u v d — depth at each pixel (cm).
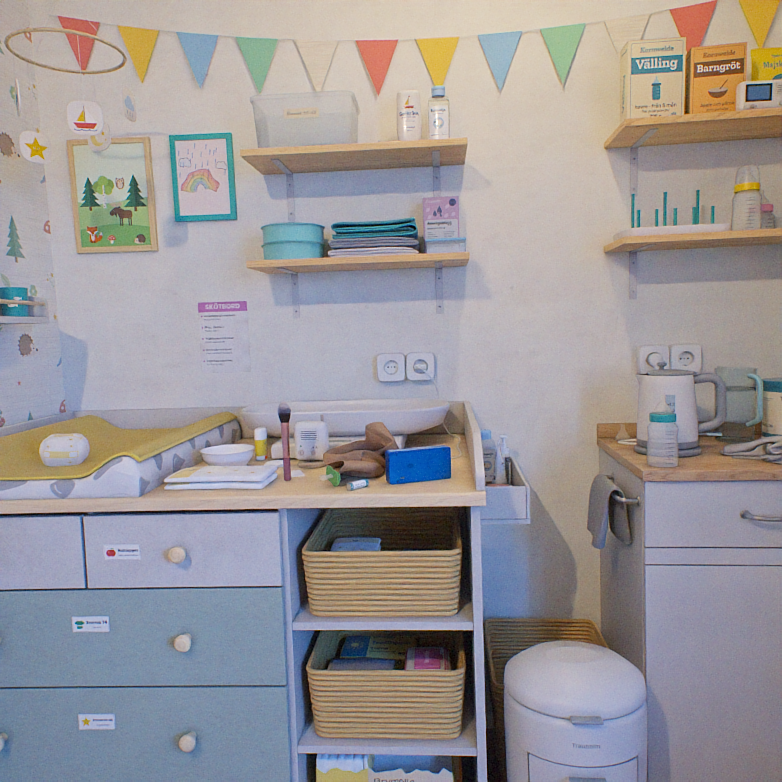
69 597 139.3
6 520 138.7
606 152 190.4
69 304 206.1
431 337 199.0
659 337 194.2
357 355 201.1
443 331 198.5
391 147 173.1
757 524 153.3
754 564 154.2
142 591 138.0
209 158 197.6
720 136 182.6
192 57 195.3
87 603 139.1
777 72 174.8
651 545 155.5
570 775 135.0
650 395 168.7
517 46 189.4
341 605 139.5
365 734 142.1
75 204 201.5
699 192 189.6
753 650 156.1
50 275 203.6
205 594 137.1
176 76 197.2
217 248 201.1
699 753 159.3
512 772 144.2
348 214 197.3
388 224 185.6
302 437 157.8
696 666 157.4
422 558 136.4
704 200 189.7
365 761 144.0
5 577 139.9
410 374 196.9
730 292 191.6
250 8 193.8
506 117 191.4
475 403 199.9
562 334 196.1
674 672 157.9
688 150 188.8
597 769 134.3
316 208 197.8
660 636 157.4
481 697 136.5
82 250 202.8
